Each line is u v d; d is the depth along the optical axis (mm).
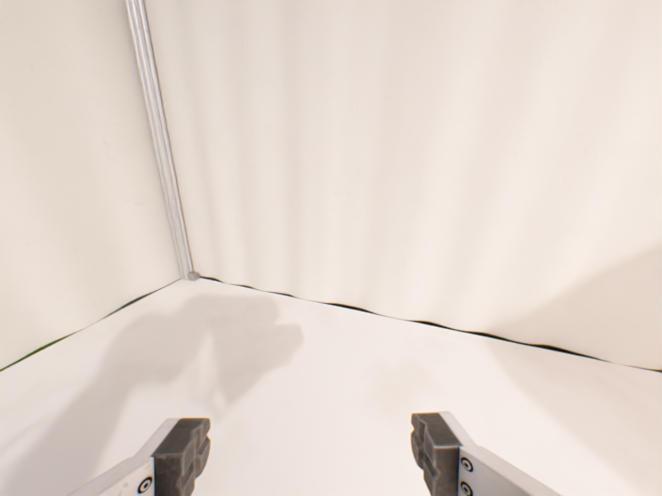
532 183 482
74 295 545
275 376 467
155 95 637
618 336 517
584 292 522
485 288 577
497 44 427
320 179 597
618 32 379
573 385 474
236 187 688
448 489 71
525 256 530
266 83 563
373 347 554
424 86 473
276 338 569
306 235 660
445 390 453
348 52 496
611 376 499
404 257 600
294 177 619
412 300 636
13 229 447
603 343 534
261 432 369
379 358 522
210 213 747
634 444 371
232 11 533
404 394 441
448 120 480
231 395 425
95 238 580
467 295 591
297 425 381
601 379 490
